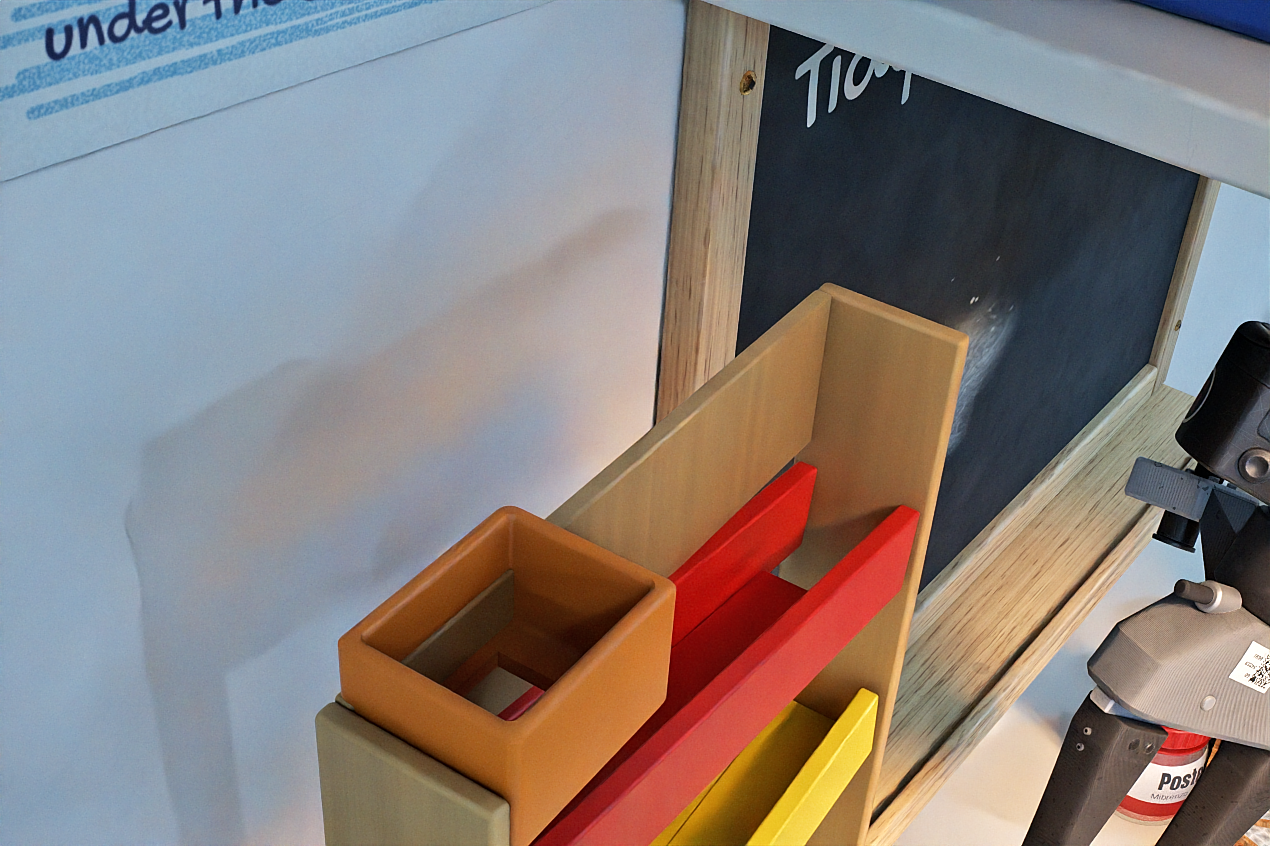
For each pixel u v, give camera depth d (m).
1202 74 0.402
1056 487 0.988
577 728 0.291
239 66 0.367
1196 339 1.203
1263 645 0.574
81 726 0.416
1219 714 0.582
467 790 0.281
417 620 0.305
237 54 0.365
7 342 0.349
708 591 0.411
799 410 0.426
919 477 0.428
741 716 0.371
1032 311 0.847
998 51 0.420
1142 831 0.915
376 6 0.394
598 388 0.553
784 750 0.478
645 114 0.509
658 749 0.341
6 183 0.333
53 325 0.358
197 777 0.463
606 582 0.313
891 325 0.411
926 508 0.432
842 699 0.482
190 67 0.356
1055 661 1.021
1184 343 1.179
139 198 0.363
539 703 0.280
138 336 0.379
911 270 0.699
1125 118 0.406
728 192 0.532
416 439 0.482
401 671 0.285
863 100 0.600
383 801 0.293
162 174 0.365
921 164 0.663
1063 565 0.947
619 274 0.534
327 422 0.446
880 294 0.683
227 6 0.357
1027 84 0.419
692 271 0.546
